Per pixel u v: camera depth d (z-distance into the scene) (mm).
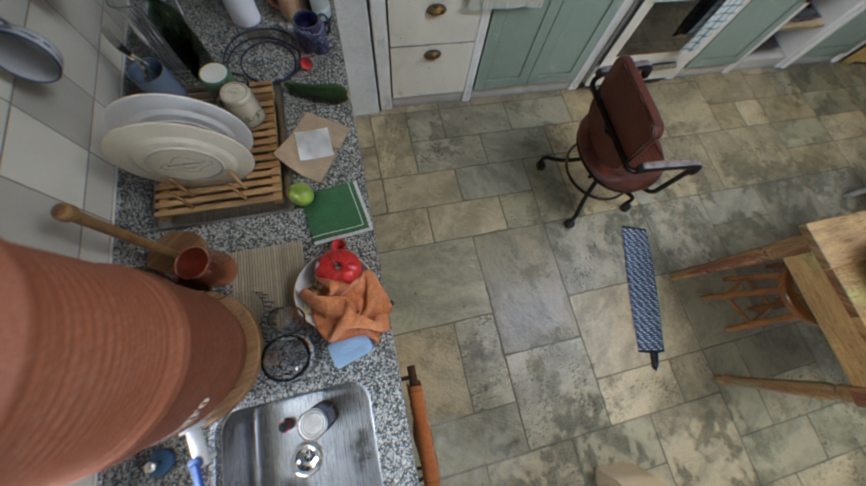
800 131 2457
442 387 1622
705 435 1694
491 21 1643
